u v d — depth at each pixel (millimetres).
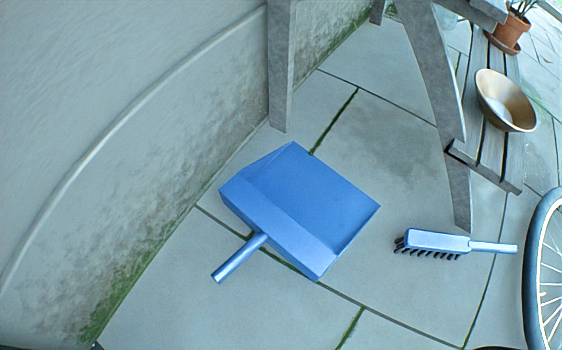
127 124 322
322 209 594
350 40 912
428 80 383
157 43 315
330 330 472
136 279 486
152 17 282
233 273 521
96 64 247
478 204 615
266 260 538
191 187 541
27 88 174
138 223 432
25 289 221
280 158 651
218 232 561
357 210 595
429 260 544
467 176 468
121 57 276
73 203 282
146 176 405
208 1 348
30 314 231
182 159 473
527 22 545
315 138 687
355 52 876
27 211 223
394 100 770
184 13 325
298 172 635
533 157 708
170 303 478
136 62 302
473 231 578
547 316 447
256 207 533
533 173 675
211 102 469
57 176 258
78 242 310
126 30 260
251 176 619
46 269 257
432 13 299
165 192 469
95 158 294
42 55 174
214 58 414
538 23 1518
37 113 199
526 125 414
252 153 658
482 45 614
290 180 624
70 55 208
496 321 463
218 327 464
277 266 533
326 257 491
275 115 655
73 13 182
